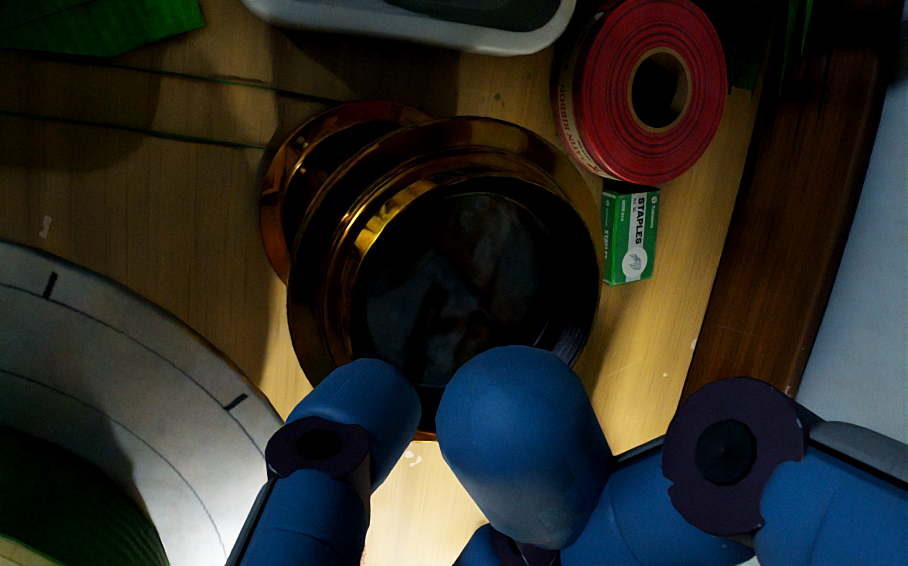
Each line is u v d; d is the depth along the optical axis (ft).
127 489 0.575
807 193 0.927
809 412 0.183
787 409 0.173
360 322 0.460
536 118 0.861
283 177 0.732
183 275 0.736
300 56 0.709
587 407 0.216
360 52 0.735
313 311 0.454
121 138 0.658
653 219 0.953
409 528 1.016
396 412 0.314
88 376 0.526
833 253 0.889
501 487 0.203
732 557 0.189
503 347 0.234
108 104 0.641
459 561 0.276
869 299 0.862
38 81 0.602
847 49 0.853
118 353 0.531
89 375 0.526
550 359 0.222
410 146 0.440
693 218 1.047
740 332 1.050
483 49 0.735
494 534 0.271
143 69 0.640
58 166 0.639
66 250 0.670
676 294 1.090
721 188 1.052
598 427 0.225
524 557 0.233
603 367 1.075
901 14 0.804
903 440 0.791
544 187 0.445
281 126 0.726
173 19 0.634
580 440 0.207
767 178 1.006
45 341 0.501
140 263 0.710
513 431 0.197
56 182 0.643
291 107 0.724
